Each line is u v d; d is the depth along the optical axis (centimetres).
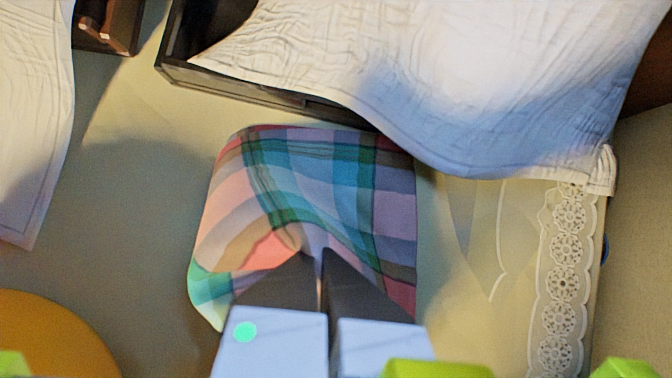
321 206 19.5
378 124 15.6
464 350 22.3
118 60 23.0
